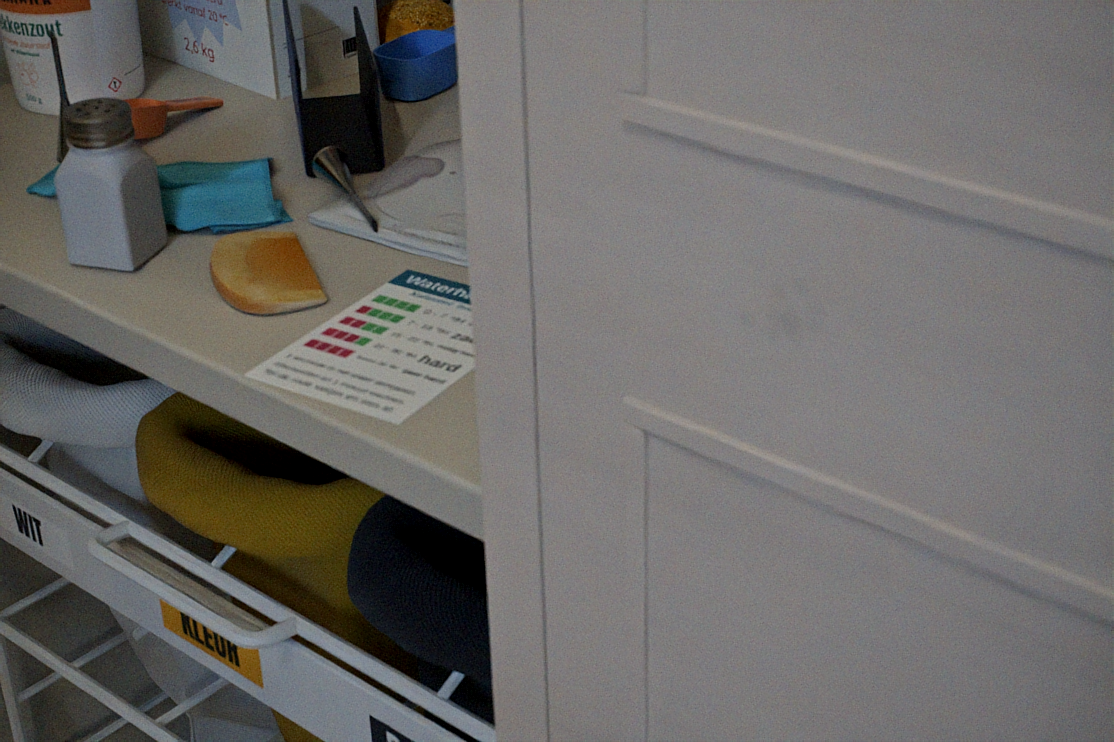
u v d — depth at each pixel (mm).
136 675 1703
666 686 771
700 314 669
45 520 1323
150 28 1406
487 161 717
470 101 710
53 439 1274
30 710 1613
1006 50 539
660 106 638
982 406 597
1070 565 599
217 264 1039
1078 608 600
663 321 684
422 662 1158
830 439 649
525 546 802
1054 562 603
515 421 771
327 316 1003
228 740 1503
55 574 1586
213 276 1031
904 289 600
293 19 1305
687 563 730
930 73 560
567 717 830
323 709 1152
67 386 1268
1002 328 579
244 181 1172
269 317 1004
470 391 923
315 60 1333
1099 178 535
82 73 1284
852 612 677
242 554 1274
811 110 597
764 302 645
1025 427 589
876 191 588
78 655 1638
